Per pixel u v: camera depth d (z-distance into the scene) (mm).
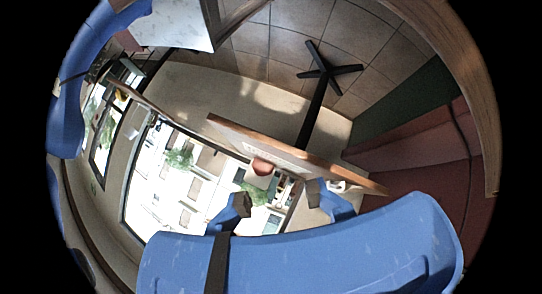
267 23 686
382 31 411
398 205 55
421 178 564
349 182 456
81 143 93
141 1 73
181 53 1232
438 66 274
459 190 240
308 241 58
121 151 1189
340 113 1347
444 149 338
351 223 59
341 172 416
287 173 912
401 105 608
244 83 1396
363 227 54
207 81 1390
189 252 60
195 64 1419
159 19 164
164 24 185
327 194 90
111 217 986
